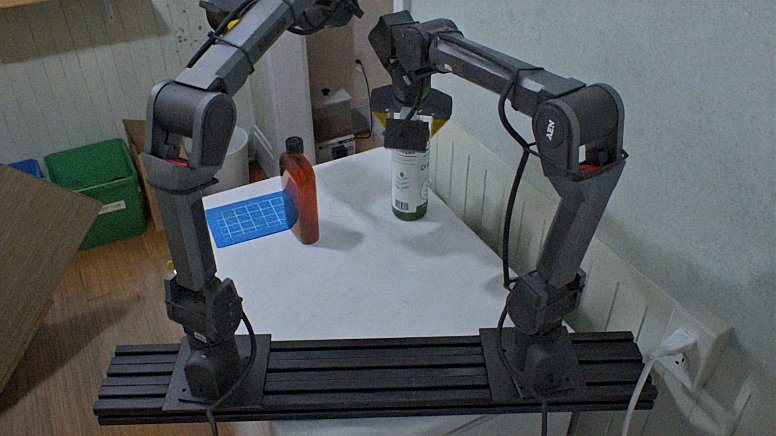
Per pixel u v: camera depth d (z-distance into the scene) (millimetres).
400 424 947
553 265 818
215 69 755
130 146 2708
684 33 812
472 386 954
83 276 2454
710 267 882
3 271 1768
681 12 807
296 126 2663
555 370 909
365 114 3242
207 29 2662
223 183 2758
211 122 732
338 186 1425
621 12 892
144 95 2688
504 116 743
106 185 2444
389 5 2996
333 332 1089
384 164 1493
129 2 2469
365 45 3051
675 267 939
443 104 1063
